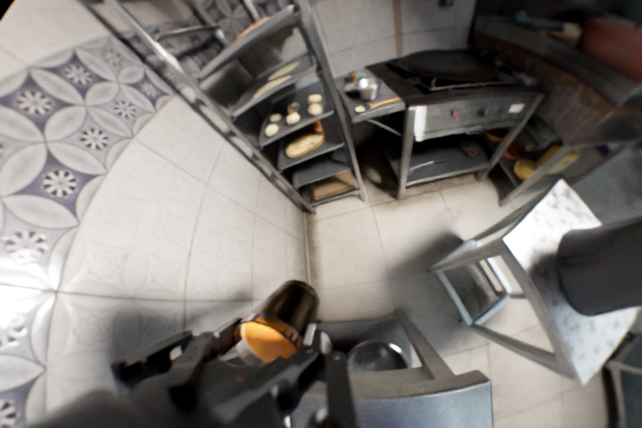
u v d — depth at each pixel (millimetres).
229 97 648
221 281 491
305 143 774
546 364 165
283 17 219
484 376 123
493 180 885
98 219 165
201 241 448
